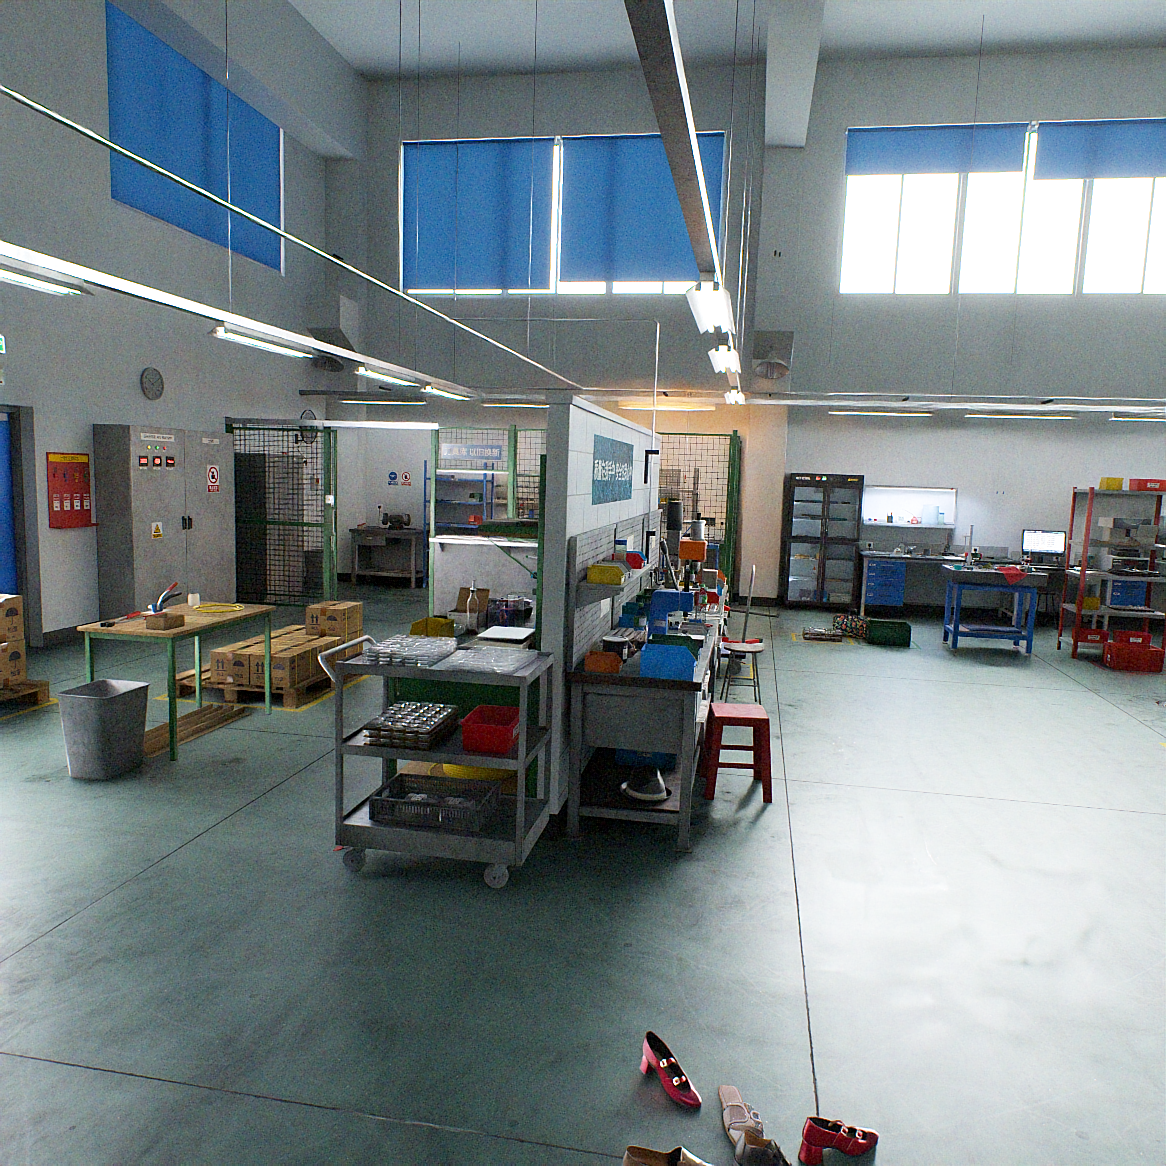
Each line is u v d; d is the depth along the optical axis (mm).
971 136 11289
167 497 8959
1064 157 11131
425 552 12776
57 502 8031
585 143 12140
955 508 11770
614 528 5127
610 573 4127
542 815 3952
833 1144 2265
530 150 12282
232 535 10116
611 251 12246
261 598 10624
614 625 5306
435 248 12676
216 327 6001
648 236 12135
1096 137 11043
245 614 5702
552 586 4052
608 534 4969
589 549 4416
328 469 10313
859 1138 2350
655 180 12034
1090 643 9302
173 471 9028
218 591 9911
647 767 4409
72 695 4695
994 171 11284
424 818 3830
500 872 3674
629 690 4101
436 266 12703
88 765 4761
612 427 5107
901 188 11586
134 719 4914
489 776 4424
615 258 12247
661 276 12166
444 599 10251
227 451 9928
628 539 5771
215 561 9823
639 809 4202
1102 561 11209
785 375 11447
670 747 4139
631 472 5976
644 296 12315
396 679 4343
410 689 4359
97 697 4673
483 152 12398
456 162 12481
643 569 4840
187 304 5585
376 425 10142
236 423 10397
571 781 4192
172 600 9129
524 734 3545
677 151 2565
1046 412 10538
